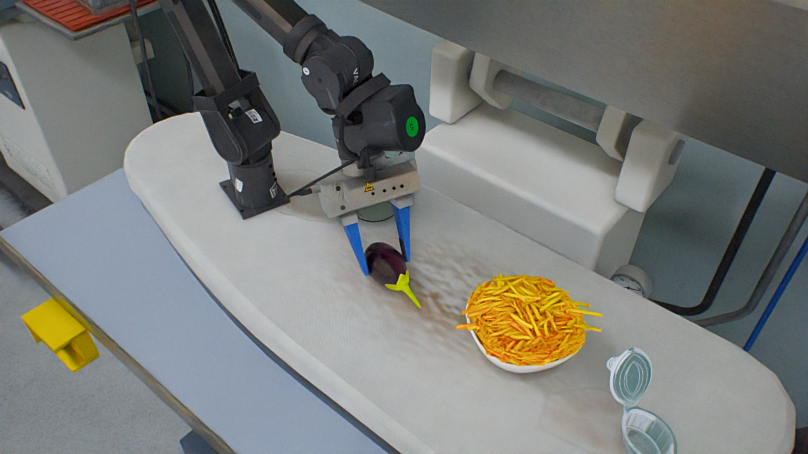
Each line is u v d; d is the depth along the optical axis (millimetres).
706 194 1340
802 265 1286
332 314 889
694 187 1349
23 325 2067
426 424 771
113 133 2235
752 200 1141
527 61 870
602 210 1128
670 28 568
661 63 648
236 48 2167
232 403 1000
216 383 1025
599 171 1206
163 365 1048
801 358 1395
